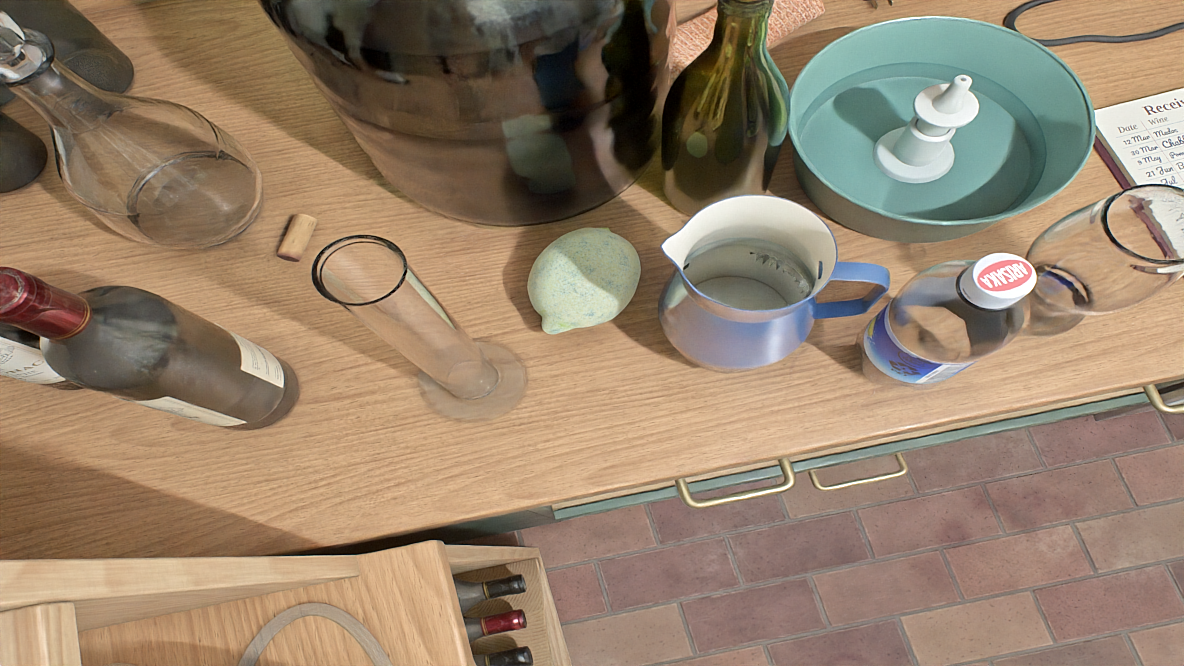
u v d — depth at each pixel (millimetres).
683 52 770
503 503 697
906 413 703
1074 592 1487
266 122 817
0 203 805
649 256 756
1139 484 1536
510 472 705
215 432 727
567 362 731
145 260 779
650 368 725
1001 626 1476
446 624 671
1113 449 1557
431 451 713
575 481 700
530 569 1401
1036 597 1489
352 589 683
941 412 702
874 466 1569
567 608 1520
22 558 703
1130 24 803
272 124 816
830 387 713
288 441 722
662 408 715
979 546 1518
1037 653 1461
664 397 717
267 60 838
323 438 721
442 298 754
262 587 555
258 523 702
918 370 625
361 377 736
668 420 711
